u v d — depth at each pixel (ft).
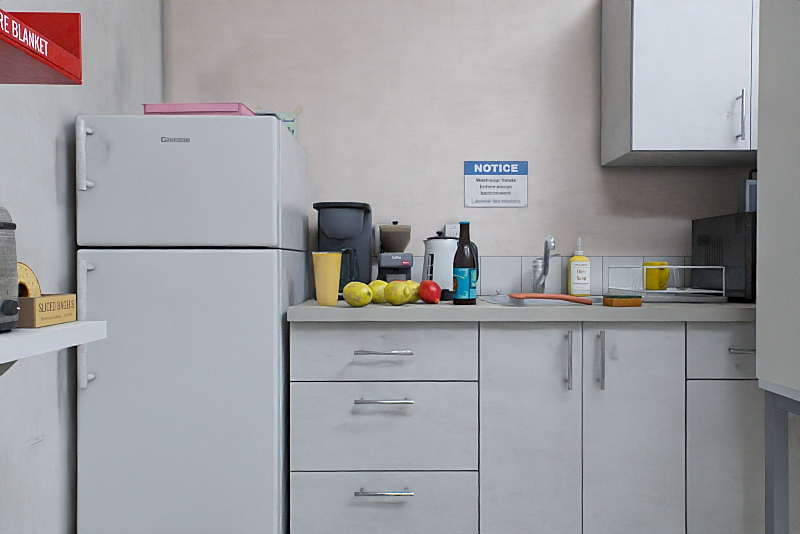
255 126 5.488
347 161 7.821
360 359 5.770
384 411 5.777
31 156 5.015
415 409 5.779
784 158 4.848
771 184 5.012
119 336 5.498
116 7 6.527
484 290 7.839
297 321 5.762
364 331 5.768
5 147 4.689
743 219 6.347
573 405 5.791
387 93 7.816
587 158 7.845
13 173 4.783
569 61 7.830
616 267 7.303
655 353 5.792
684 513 5.809
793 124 4.742
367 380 5.774
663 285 6.657
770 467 5.122
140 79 7.114
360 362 5.771
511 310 5.671
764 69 5.115
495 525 5.797
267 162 5.492
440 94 7.822
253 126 5.488
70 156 5.602
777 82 4.942
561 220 7.851
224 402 5.512
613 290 7.852
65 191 5.516
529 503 5.797
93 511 5.513
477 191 7.829
